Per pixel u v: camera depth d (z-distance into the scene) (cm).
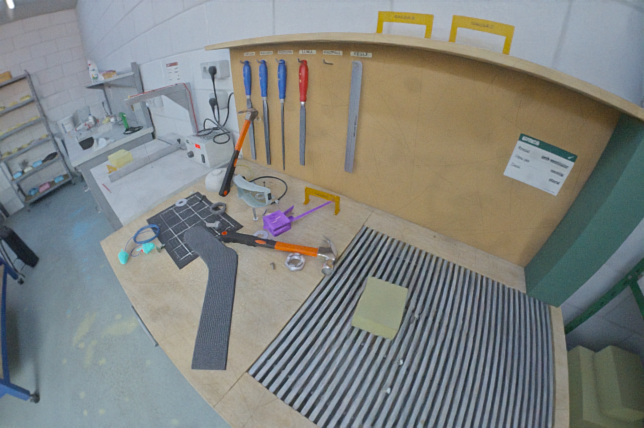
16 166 182.0
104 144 126.3
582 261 33.5
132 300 43.2
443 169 55.0
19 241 116.6
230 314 43.4
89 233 175.8
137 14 97.8
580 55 26.2
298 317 44.6
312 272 53.8
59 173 246.7
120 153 100.7
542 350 34.5
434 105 48.2
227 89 89.6
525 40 32.0
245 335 40.6
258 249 59.0
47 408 58.1
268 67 67.8
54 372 75.4
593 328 46.7
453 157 51.9
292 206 71.7
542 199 42.5
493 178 48.2
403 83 49.5
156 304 43.5
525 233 48.8
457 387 32.1
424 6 39.8
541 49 30.9
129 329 112.0
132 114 170.3
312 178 83.4
